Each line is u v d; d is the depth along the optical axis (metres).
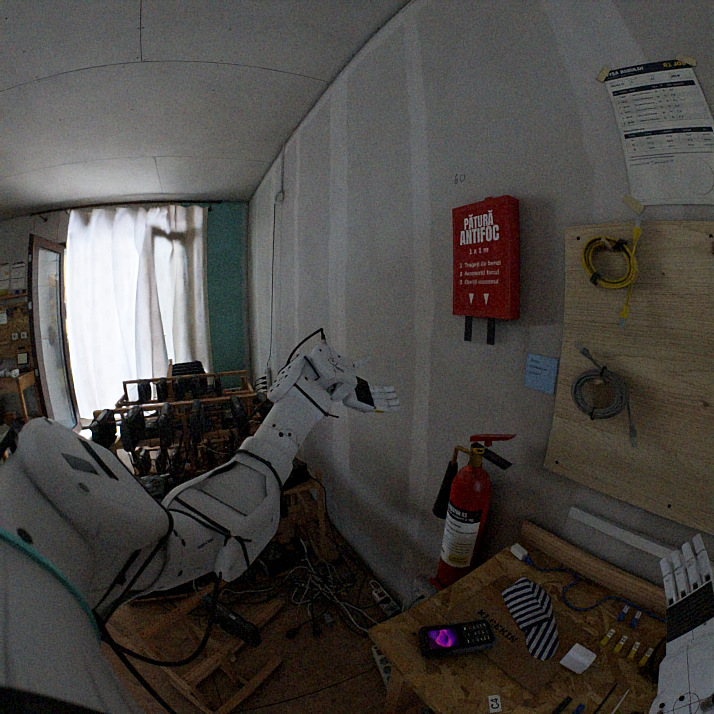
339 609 1.151
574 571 0.480
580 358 0.512
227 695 0.643
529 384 0.633
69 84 0.743
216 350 3.489
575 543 0.515
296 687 0.737
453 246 0.739
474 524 0.679
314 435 1.896
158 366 2.569
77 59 0.607
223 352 3.533
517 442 0.667
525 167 0.568
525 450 0.647
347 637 1.000
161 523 0.177
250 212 3.302
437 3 0.622
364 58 1.036
